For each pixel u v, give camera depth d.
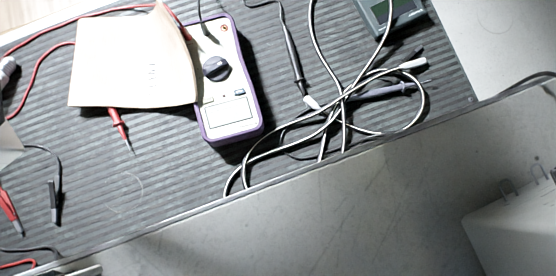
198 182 0.588
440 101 0.615
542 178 0.259
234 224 0.270
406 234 0.271
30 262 0.565
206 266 0.266
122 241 0.268
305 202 0.274
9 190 0.581
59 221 0.576
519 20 0.643
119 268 0.264
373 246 0.270
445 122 0.285
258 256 0.267
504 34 0.638
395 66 0.624
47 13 0.681
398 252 0.269
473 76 0.626
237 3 0.636
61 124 0.599
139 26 0.620
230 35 0.585
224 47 0.582
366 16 0.613
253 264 0.266
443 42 0.631
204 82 0.573
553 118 0.287
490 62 0.630
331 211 0.273
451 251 0.270
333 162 0.280
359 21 0.634
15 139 0.266
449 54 0.628
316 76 0.618
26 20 0.679
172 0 0.634
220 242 0.268
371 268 0.267
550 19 0.645
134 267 0.265
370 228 0.272
